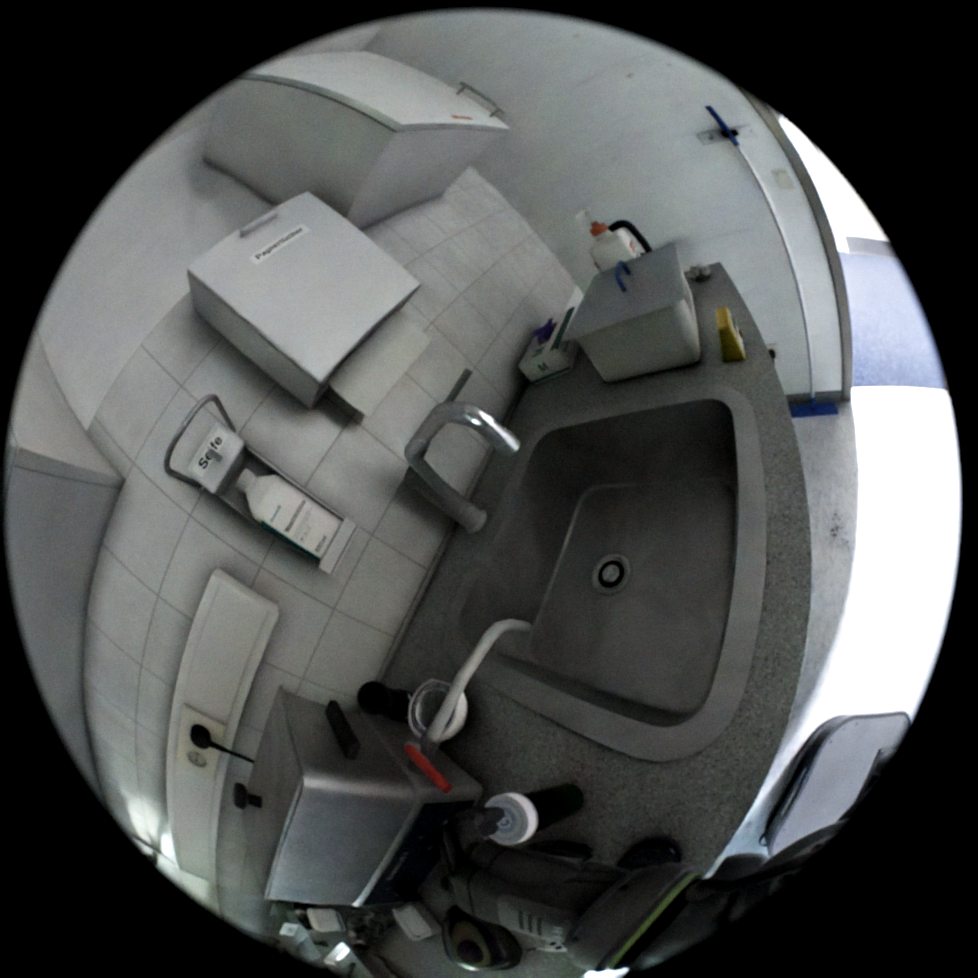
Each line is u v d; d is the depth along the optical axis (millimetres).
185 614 293
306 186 292
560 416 588
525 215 860
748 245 487
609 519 583
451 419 301
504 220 786
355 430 505
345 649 475
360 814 151
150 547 260
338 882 104
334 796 144
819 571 548
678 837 100
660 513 501
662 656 362
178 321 263
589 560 565
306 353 336
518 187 748
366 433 518
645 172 486
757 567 199
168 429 283
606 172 558
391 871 143
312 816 125
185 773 172
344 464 492
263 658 376
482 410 292
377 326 433
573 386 617
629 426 469
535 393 725
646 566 468
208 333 311
